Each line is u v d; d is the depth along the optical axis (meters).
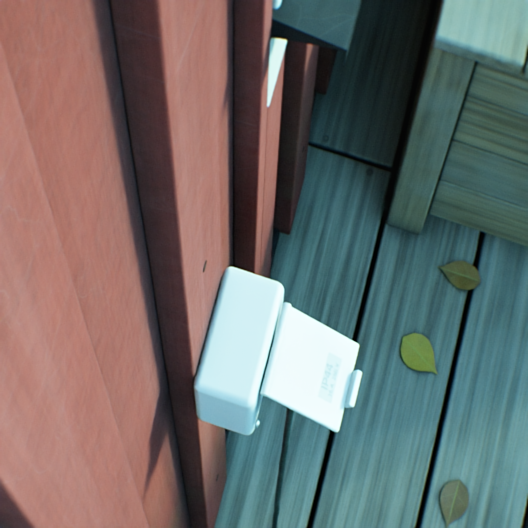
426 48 1.759
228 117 0.979
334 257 1.685
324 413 0.986
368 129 1.728
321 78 1.677
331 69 1.698
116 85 0.576
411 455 1.626
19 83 0.430
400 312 1.669
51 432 0.505
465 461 1.625
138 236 0.724
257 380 0.962
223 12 0.829
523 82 1.307
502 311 1.672
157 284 0.805
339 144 1.722
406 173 1.551
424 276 1.681
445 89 1.355
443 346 1.659
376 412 1.638
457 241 1.693
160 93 0.578
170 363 0.948
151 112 0.598
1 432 0.426
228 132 1.000
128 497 0.766
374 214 1.700
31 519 0.508
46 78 0.461
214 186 0.814
